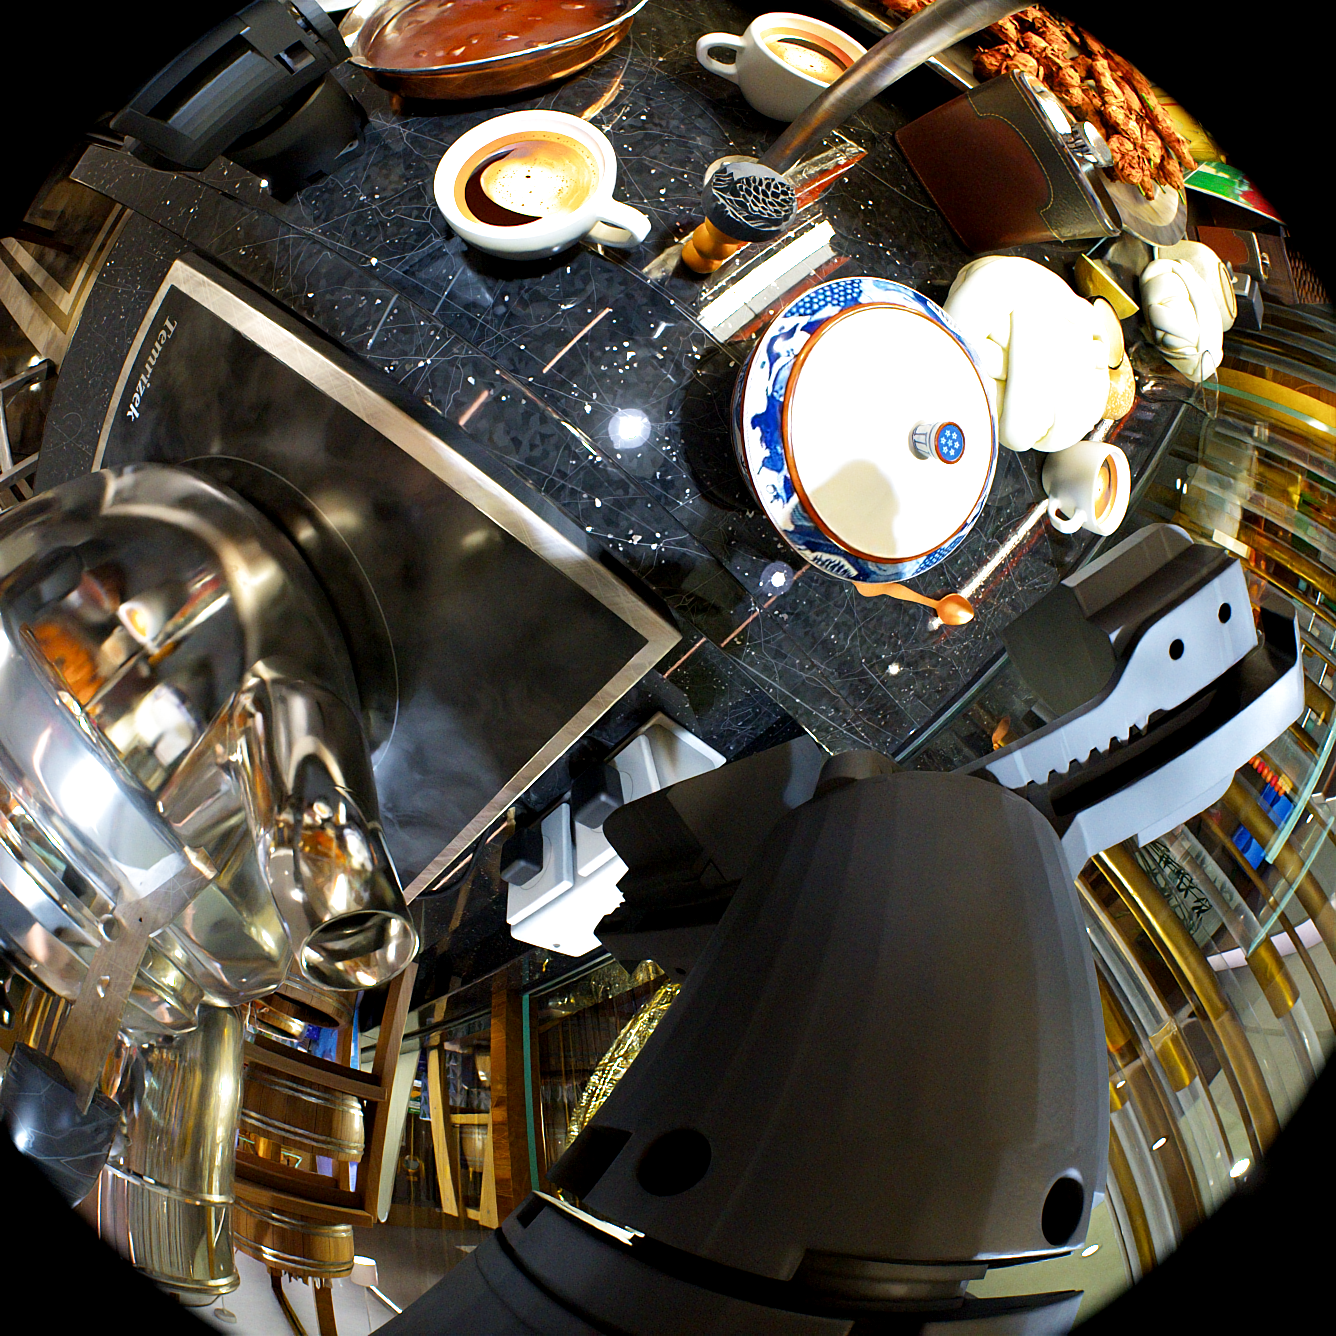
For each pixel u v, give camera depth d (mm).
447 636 188
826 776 62
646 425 194
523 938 327
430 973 568
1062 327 103
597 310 161
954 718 326
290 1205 139
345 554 160
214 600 91
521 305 154
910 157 102
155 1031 52
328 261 93
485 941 511
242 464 128
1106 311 107
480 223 102
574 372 176
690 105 95
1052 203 62
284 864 58
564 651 201
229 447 122
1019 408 142
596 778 305
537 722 218
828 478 135
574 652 202
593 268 149
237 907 78
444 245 129
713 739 381
